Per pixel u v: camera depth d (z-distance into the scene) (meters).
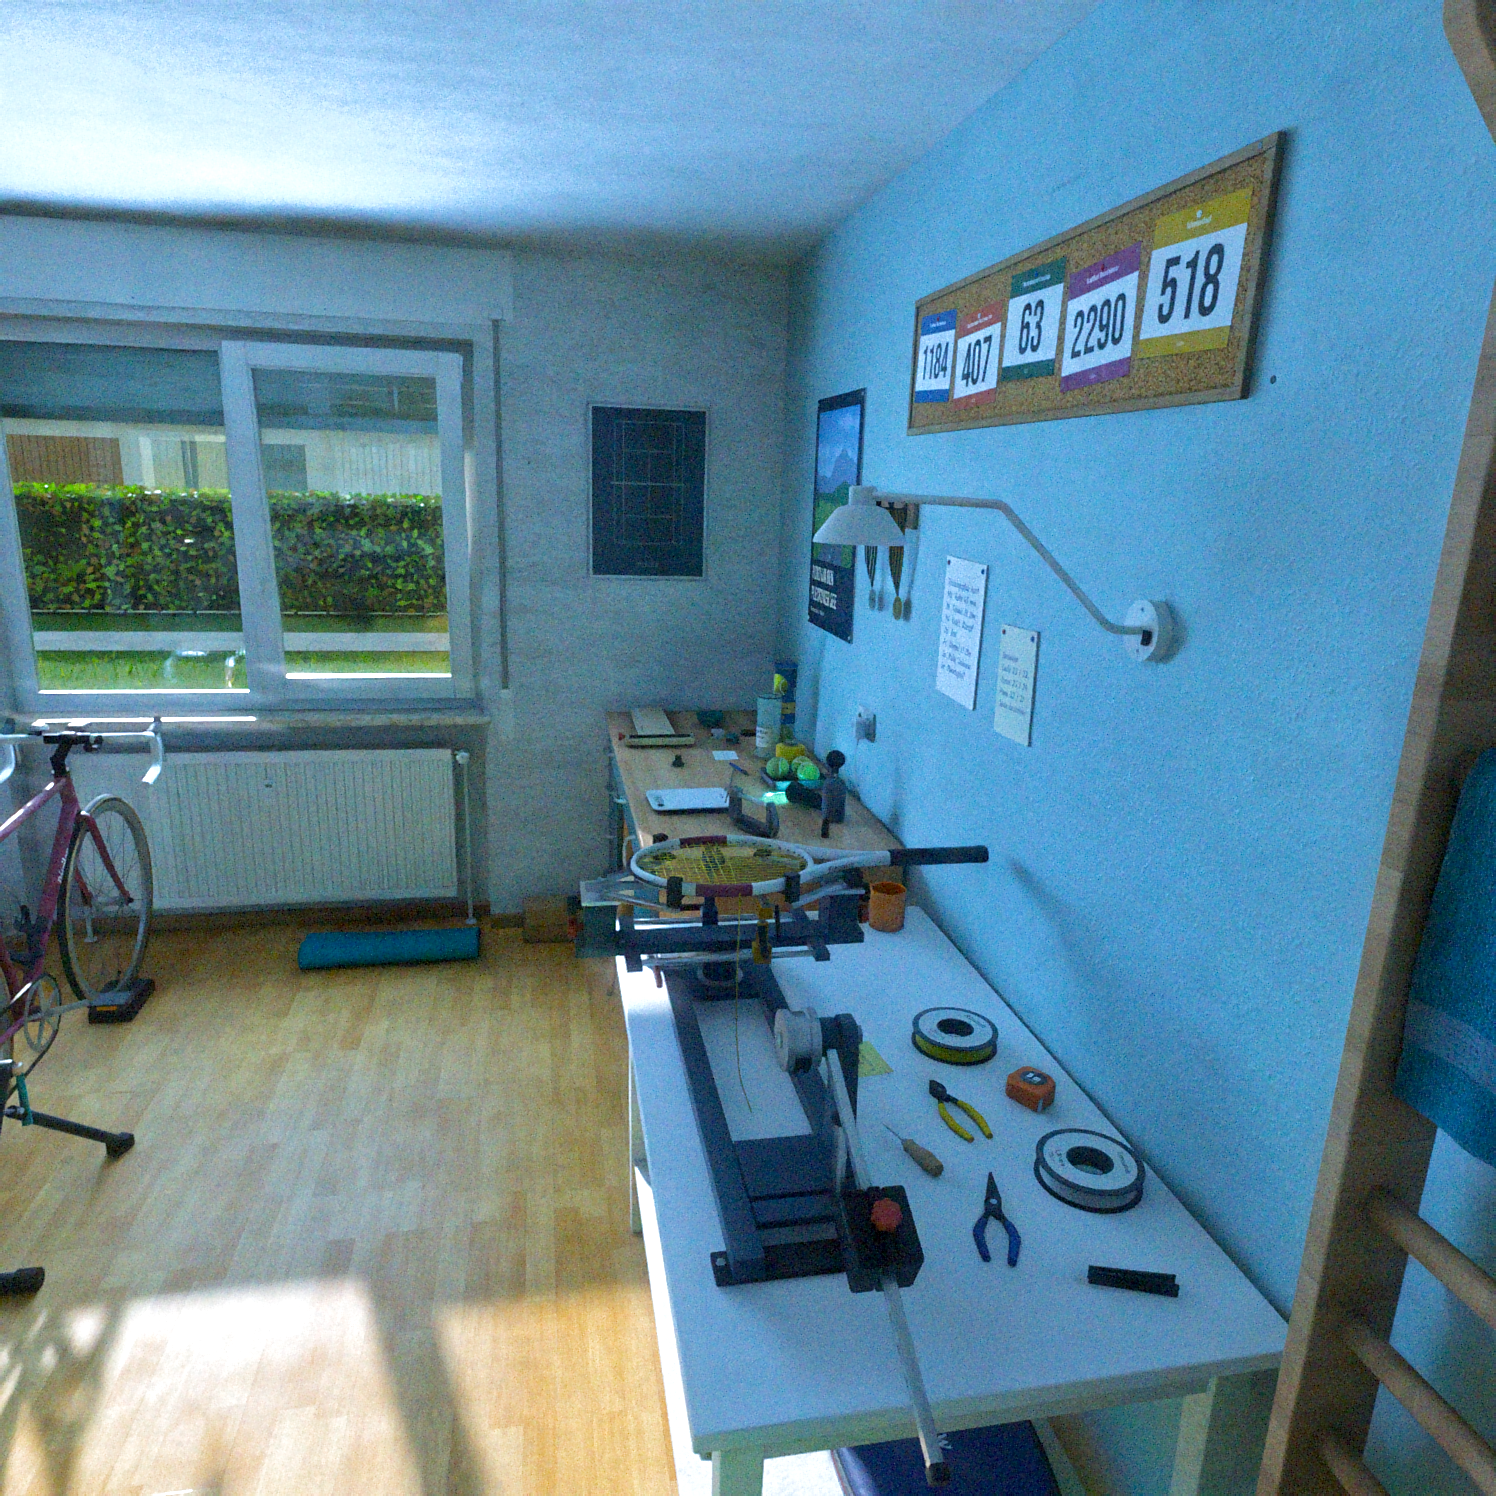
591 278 3.514
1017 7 1.635
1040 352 1.807
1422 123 1.035
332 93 2.106
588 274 3.509
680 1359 1.161
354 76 2.011
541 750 3.891
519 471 3.627
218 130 2.362
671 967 1.929
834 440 3.094
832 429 3.113
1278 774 1.254
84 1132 2.514
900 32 1.738
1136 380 1.521
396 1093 2.936
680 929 1.940
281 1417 1.922
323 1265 2.292
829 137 2.273
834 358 3.101
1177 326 1.419
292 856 3.833
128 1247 2.326
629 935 1.908
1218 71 1.341
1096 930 1.676
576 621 3.795
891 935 2.264
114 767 3.641
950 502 1.579
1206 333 1.357
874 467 2.748
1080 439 1.699
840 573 3.056
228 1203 2.476
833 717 3.179
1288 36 1.216
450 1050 3.164
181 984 3.512
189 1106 2.845
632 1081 2.313
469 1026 3.305
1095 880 1.676
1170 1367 1.165
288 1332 2.112
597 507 3.699
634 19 1.722
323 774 3.776
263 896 3.847
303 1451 1.857
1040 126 1.815
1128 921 1.583
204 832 3.756
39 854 3.769
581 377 3.587
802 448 3.497
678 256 3.527
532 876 4.009
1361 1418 1.083
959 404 2.157
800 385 3.509
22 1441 1.858
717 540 3.818
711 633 3.902
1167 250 1.440
